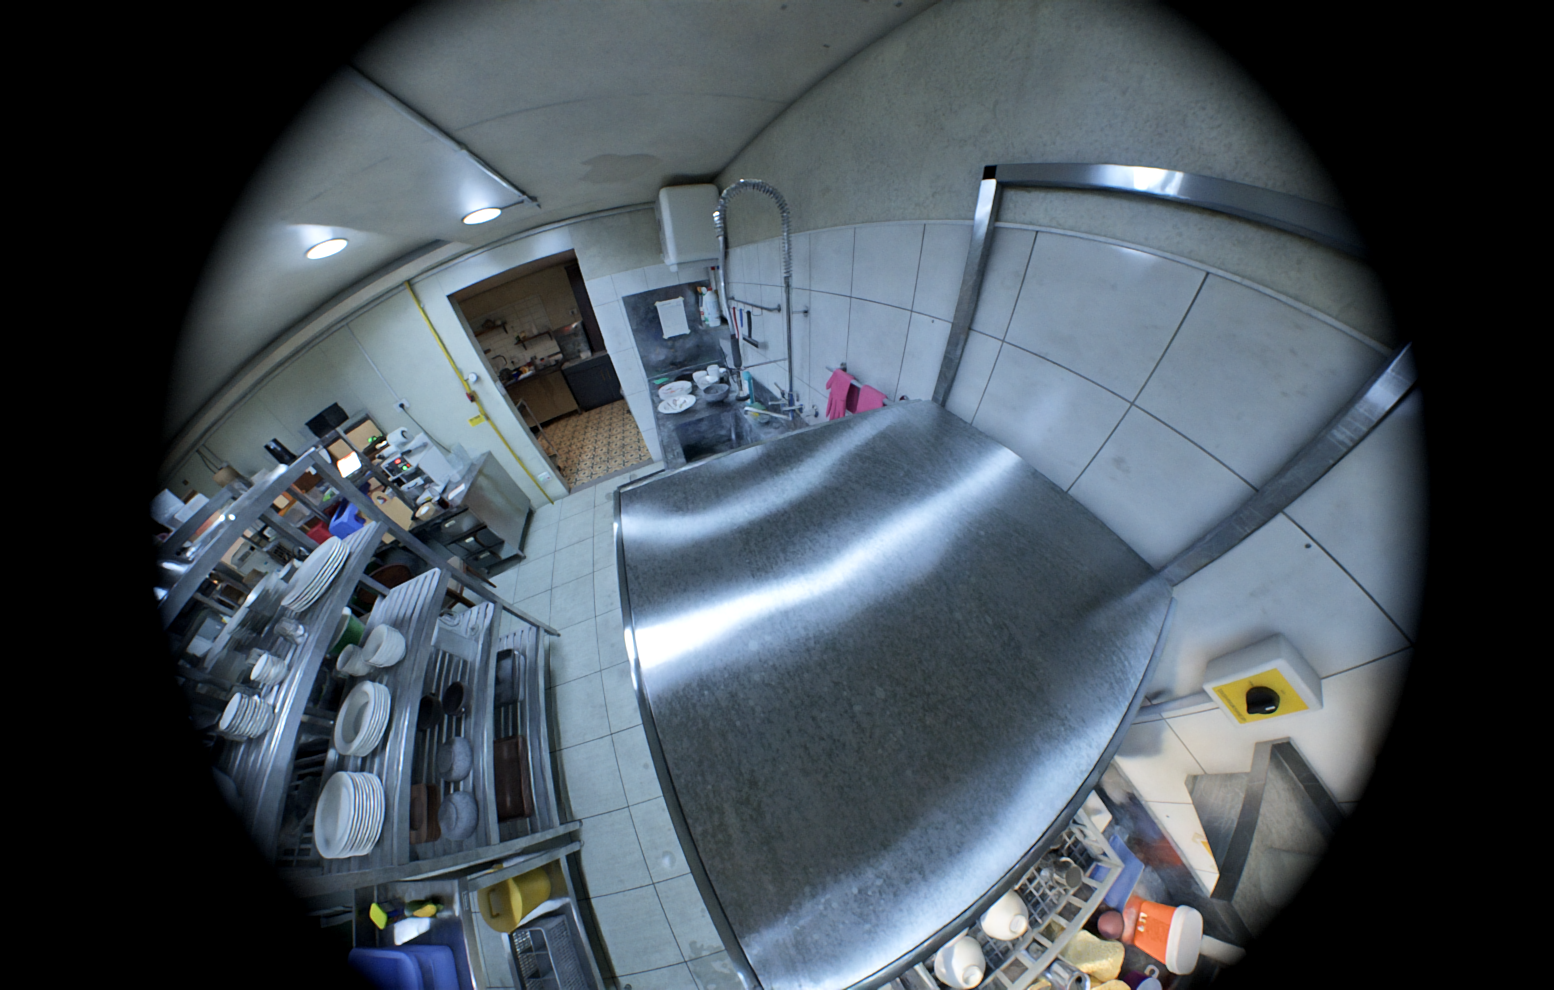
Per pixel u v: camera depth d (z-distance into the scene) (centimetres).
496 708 95.0
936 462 43.9
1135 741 30.3
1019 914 20.6
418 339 101.6
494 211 62.4
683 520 36.7
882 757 18.2
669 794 16.3
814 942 8.6
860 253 60.0
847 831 14.4
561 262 255.6
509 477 201.7
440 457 147.2
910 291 53.7
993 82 15.4
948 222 37.2
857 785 16.9
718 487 41.0
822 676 23.3
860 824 14.7
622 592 29.3
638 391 222.1
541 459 212.5
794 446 47.5
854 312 73.2
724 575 30.9
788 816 15.4
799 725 20.5
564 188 71.2
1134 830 25.2
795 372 122.8
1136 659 19.3
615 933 47.8
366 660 41.3
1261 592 13.2
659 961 41.9
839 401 87.4
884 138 35.2
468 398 141.9
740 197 95.0
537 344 316.7
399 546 121.1
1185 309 15.2
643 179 88.1
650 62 22.1
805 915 10.1
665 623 27.0
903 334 61.8
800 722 20.6
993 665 22.4
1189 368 17.5
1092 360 29.0
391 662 48.1
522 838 51.9
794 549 33.2
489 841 41.1
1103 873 22.0
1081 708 17.8
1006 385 44.5
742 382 103.0
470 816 43.1
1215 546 18.1
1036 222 25.6
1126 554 28.9
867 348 75.6
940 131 26.8
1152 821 22.0
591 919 50.1
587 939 38.5
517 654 115.2
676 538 34.7
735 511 37.6
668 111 41.3
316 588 30.9
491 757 63.5
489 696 78.9
